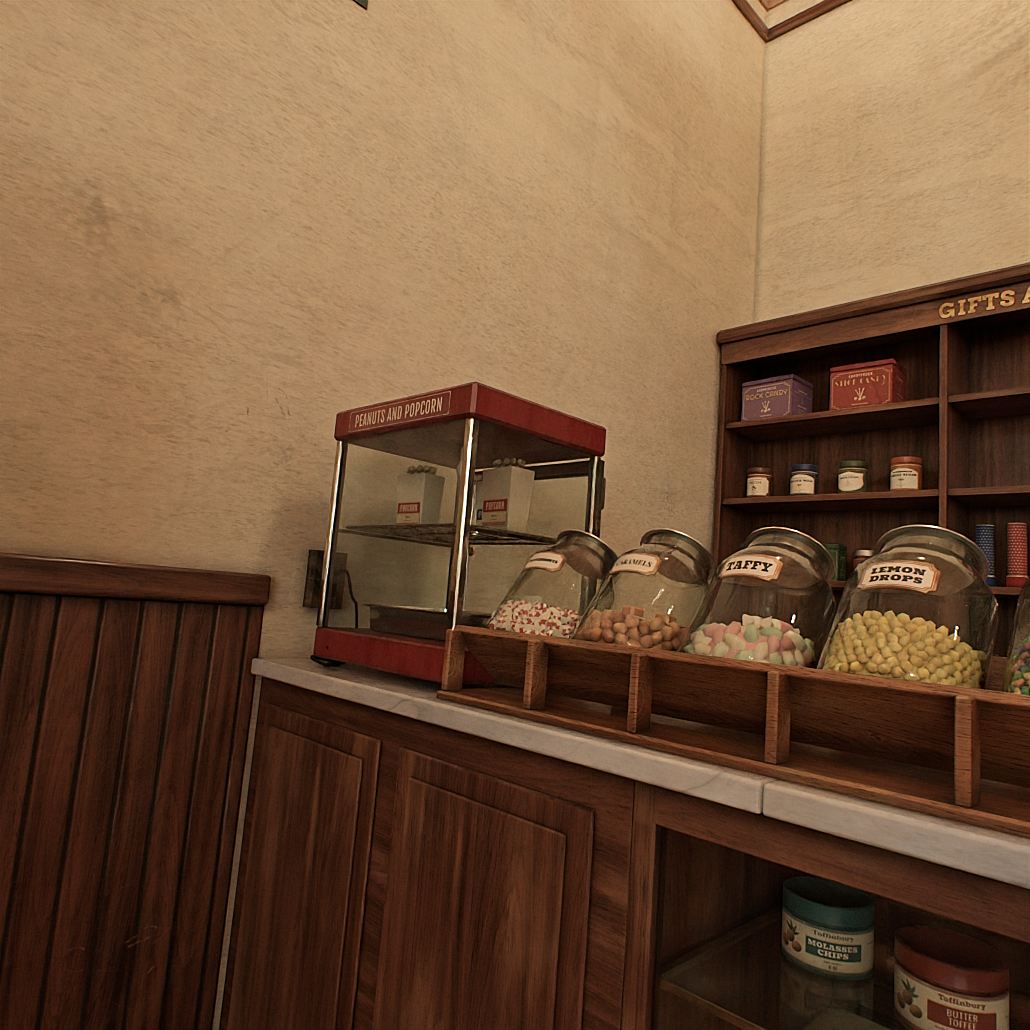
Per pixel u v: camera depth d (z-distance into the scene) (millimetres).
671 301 2546
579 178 2209
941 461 2167
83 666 1224
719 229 2802
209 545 1383
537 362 2048
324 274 1578
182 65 1379
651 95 2502
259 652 1446
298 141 1545
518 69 2035
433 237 1797
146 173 1326
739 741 830
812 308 2812
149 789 1290
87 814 1221
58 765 1194
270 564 1468
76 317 1238
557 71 2153
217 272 1412
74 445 1229
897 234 2628
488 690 1106
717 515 2656
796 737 809
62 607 1205
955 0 2608
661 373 2486
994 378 2320
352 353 1621
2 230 1168
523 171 2035
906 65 2696
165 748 1311
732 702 826
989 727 634
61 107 1233
